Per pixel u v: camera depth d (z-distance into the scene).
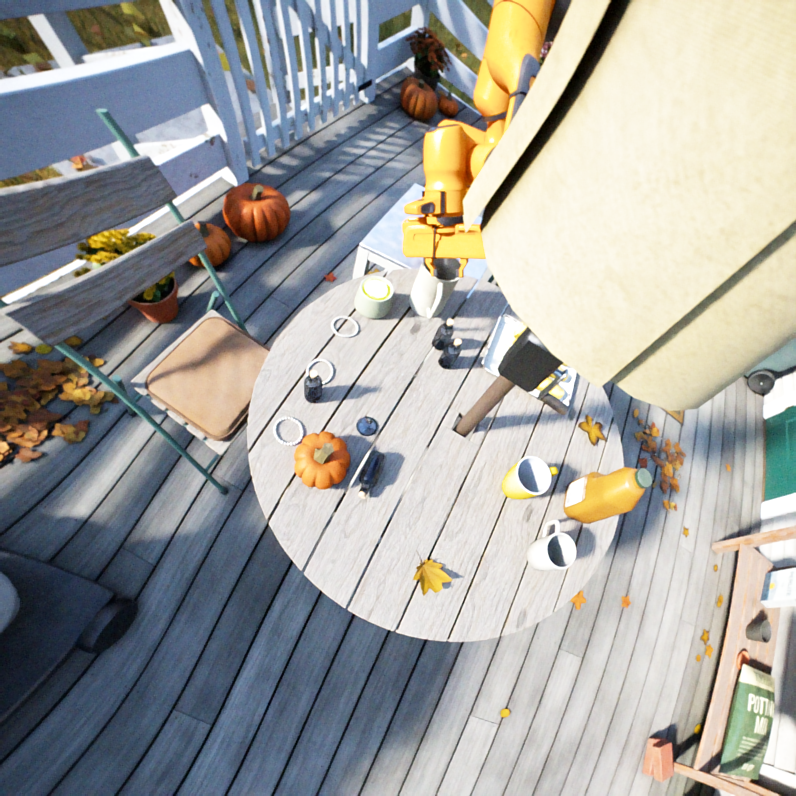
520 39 0.589
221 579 1.253
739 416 2.862
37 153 1.020
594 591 1.877
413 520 0.871
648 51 0.203
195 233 0.826
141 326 1.309
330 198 1.830
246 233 1.490
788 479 2.582
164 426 1.276
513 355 0.669
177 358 0.914
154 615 1.123
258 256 1.588
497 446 1.004
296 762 1.188
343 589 0.774
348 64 1.795
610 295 0.312
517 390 1.074
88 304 0.702
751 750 1.595
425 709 1.431
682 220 0.239
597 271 0.305
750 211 0.216
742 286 0.273
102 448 1.165
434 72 2.191
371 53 1.903
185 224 0.798
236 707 1.160
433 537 0.880
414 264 1.135
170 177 1.334
